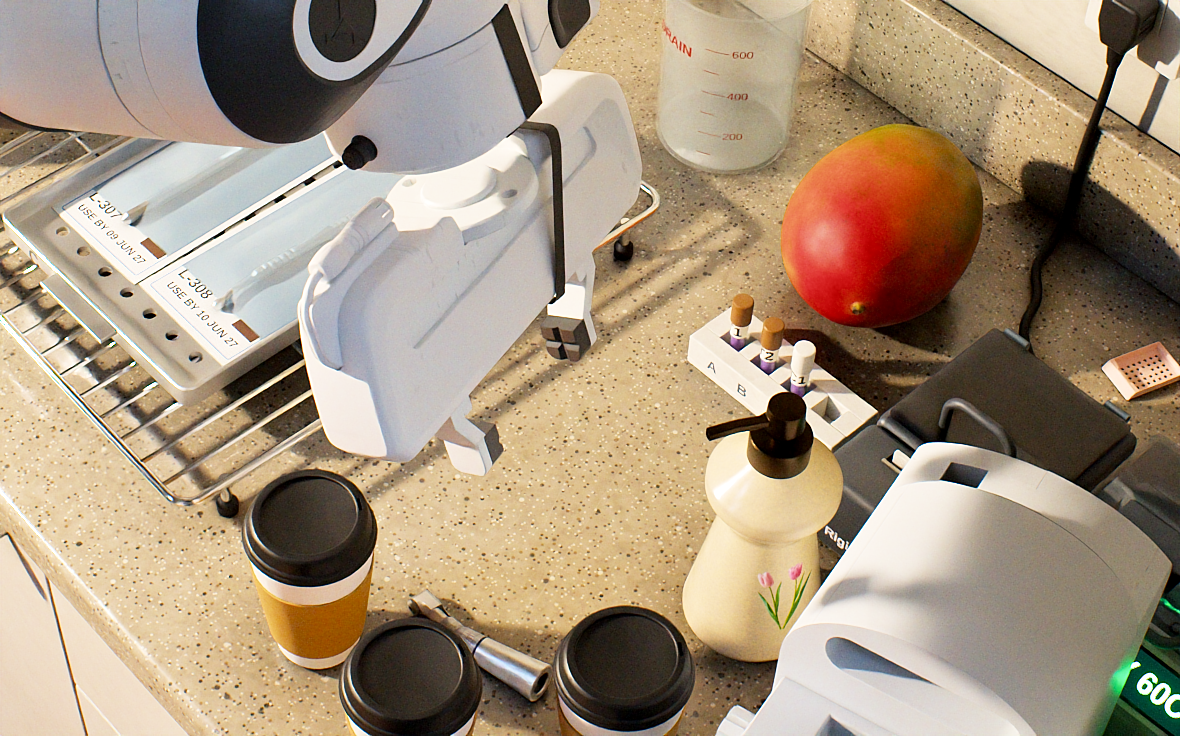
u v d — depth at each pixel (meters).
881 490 1.128
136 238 1.267
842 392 1.230
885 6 1.407
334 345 0.808
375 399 0.812
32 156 1.320
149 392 1.225
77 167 1.358
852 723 0.912
